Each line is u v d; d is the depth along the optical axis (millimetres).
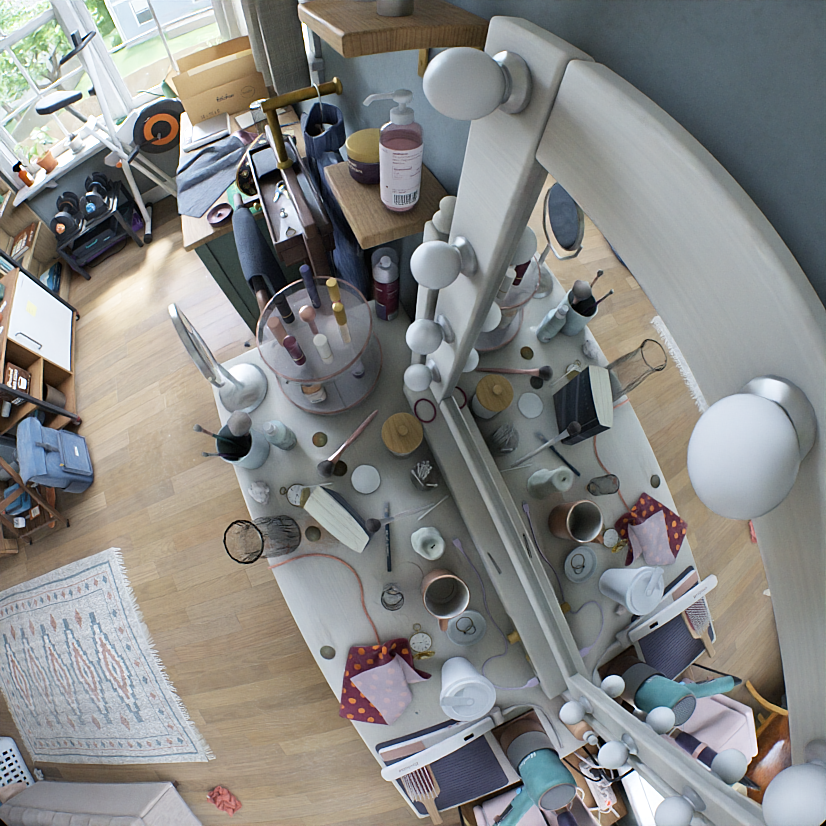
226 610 1261
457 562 671
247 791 973
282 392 702
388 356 781
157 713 1053
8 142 848
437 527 689
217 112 1054
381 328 799
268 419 732
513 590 617
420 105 362
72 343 1466
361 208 403
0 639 987
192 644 1196
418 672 600
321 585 646
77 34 569
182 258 1729
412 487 708
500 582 621
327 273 695
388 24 166
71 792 641
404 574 661
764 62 61
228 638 1224
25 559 1183
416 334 430
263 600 1288
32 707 893
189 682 1136
